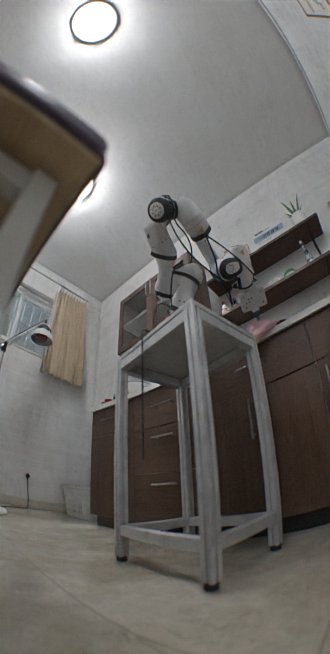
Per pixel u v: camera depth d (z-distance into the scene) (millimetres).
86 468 2412
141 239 2778
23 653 101
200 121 1768
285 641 128
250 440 1001
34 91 234
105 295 3482
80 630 209
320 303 960
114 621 259
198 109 1683
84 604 312
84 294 3384
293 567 391
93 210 2447
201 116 1732
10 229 228
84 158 295
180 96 1596
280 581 340
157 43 1230
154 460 1331
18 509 1513
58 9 873
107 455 1622
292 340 1030
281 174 2005
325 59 814
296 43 959
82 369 2716
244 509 875
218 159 2048
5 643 105
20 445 1979
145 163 2086
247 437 1017
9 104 212
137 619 273
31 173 284
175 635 214
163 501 1173
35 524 1107
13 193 268
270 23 965
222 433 1114
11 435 1951
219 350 1046
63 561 580
